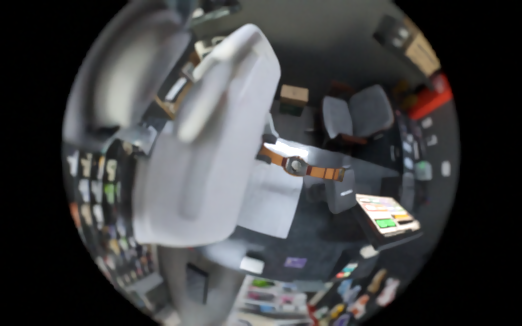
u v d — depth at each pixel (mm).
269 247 315
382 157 669
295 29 557
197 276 704
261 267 256
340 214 305
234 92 68
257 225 342
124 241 521
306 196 342
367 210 159
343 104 962
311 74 1003
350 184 183
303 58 839
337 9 240
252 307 299
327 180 213
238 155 76
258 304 313
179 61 1331
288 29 576
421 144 296
